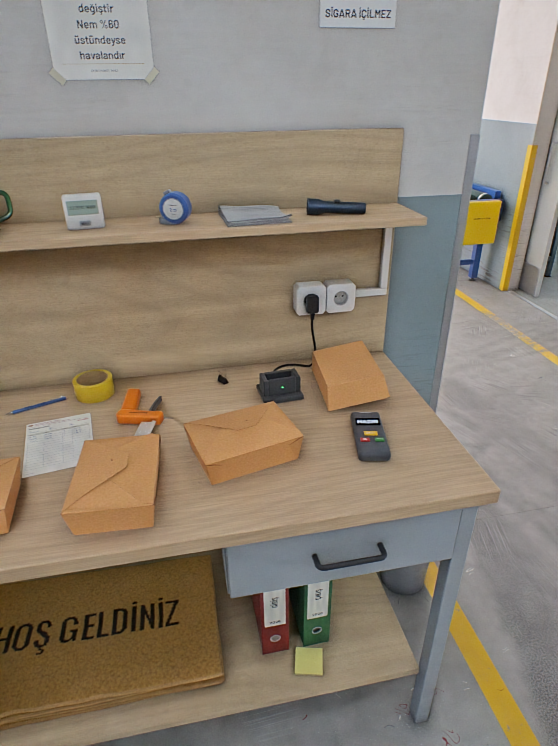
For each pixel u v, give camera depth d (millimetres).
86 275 1300
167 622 1469
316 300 1390
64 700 1284
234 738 1462
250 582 1050
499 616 1791
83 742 1259
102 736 1265
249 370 1488
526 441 2670
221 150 1226
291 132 1238
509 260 4470
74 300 1324
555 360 3447
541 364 3401
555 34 3673
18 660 1373
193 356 1466
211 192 1267
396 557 1105
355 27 1176
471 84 1288
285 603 1360
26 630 1450
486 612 1806
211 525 963
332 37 1178
